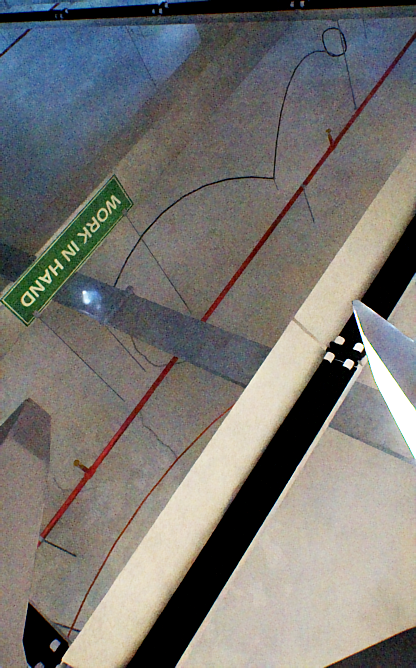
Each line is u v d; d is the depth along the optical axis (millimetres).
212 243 3718
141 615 1665
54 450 3192
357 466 2505
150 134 4189
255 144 4177
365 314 126
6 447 139
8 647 129
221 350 2545
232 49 4557
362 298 2042
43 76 6409
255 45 4743
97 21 4744
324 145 3878
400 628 2093
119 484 2904
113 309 2937
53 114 5738
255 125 4319
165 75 5336
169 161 4410
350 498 2435
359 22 4624
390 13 3239
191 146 4475
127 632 1645
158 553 1702
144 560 1684
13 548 136
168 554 1714
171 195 4194
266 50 4863
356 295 2076
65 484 3028
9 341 3817
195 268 3638
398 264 2115
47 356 3669
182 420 2991
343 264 2067
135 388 3238
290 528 2455
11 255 3626
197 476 1773
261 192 3835
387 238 2158
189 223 3926
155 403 3123
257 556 2437
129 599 1656
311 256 3330
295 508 2497
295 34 4890
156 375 3237
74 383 3439
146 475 2876
